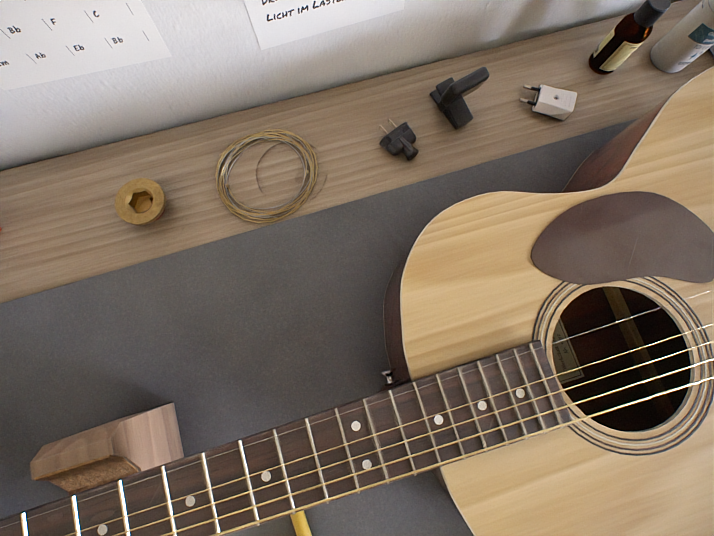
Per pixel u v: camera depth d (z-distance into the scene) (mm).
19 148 379
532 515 224
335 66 397
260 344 348
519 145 398
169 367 343
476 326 247
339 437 225
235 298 357
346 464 222
